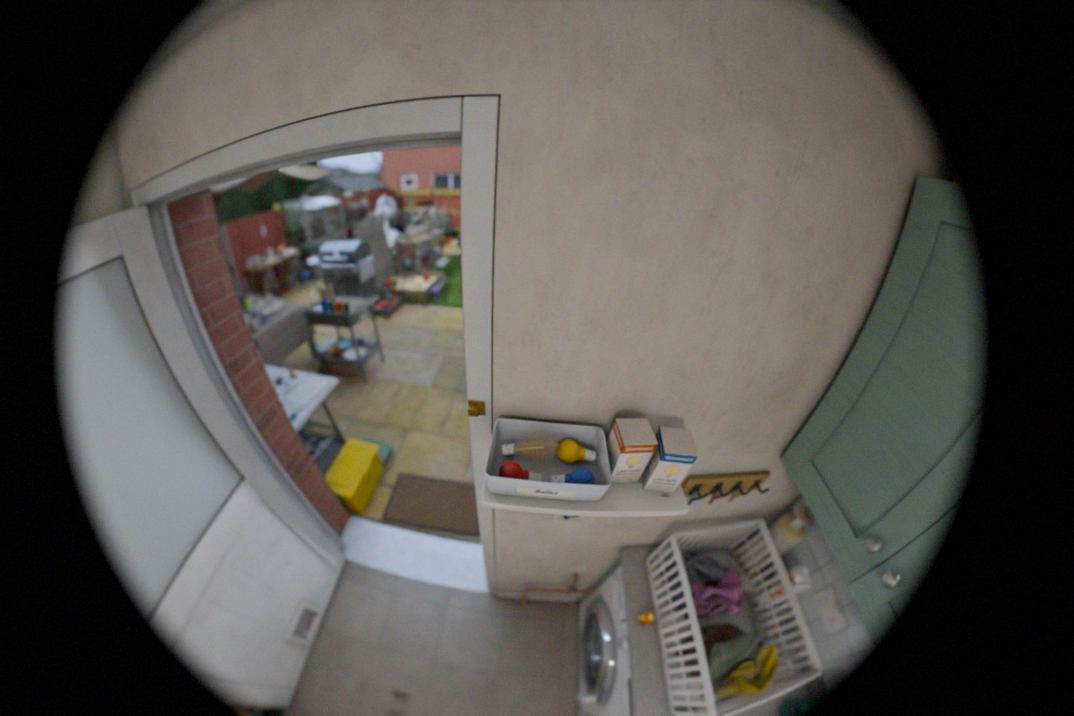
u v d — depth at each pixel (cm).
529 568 106.4
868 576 24.3
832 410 44.9
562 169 35.1
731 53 23.4
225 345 80.3
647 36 24.5
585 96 29.8
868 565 25.3
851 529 32.3
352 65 28.1
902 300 29.1
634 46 25.5
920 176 21.3
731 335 44.7
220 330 77.6
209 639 42.6
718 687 38.9
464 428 251.8
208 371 69.7
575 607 131.4
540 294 44.5
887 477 28.3
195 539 53.2
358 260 383.1
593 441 56.5
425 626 116.4
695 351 47.0
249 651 56.3
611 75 28.0
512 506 46.0
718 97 27.1
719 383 50.0
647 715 40.4
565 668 101.3
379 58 27.8
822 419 47.3
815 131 25.9
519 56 27.7
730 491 65.7
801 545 63.9
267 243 461.8
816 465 46.8
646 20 23.3
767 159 30.0
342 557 136.8
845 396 41.8
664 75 27.0
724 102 27.3
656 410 54.5
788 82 23.4
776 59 22.1
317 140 33.9
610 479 44.6
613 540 86.5
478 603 131.7
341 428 234.9
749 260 37.9
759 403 51.9
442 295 508.4
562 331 47.4
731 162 31.3
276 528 91.7
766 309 41.5
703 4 20.5
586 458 53.0
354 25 24.8
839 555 32.6
